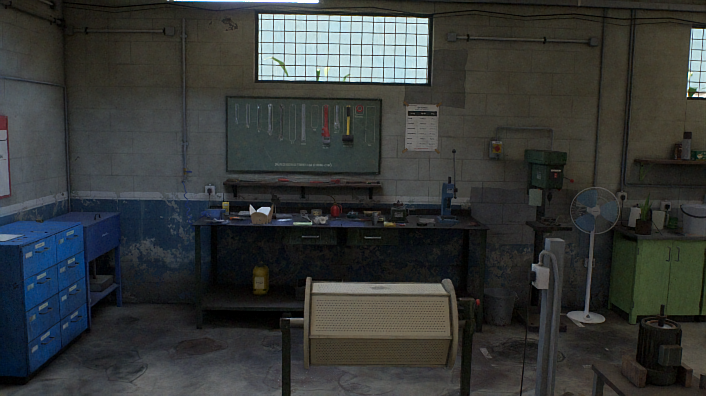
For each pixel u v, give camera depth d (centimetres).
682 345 461.1
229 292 519.9
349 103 527.5
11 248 356.7
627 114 534.9
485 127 534.9
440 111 532.0
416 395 369.8
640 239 501.8
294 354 433.2
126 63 519.0
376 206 541.4
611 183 544.7
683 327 504.5
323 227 470.7
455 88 529.7
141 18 514.4
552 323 231.3
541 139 537.7
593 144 539.6
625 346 458.5
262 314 523.8
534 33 525.3
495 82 530.0
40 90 475.6
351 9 518.4
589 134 538.3
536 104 533.5
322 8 512.2
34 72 465.0
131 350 432.6
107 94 522.0
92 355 420.8
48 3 479.6
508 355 438.1
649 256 504.2
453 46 524.9
